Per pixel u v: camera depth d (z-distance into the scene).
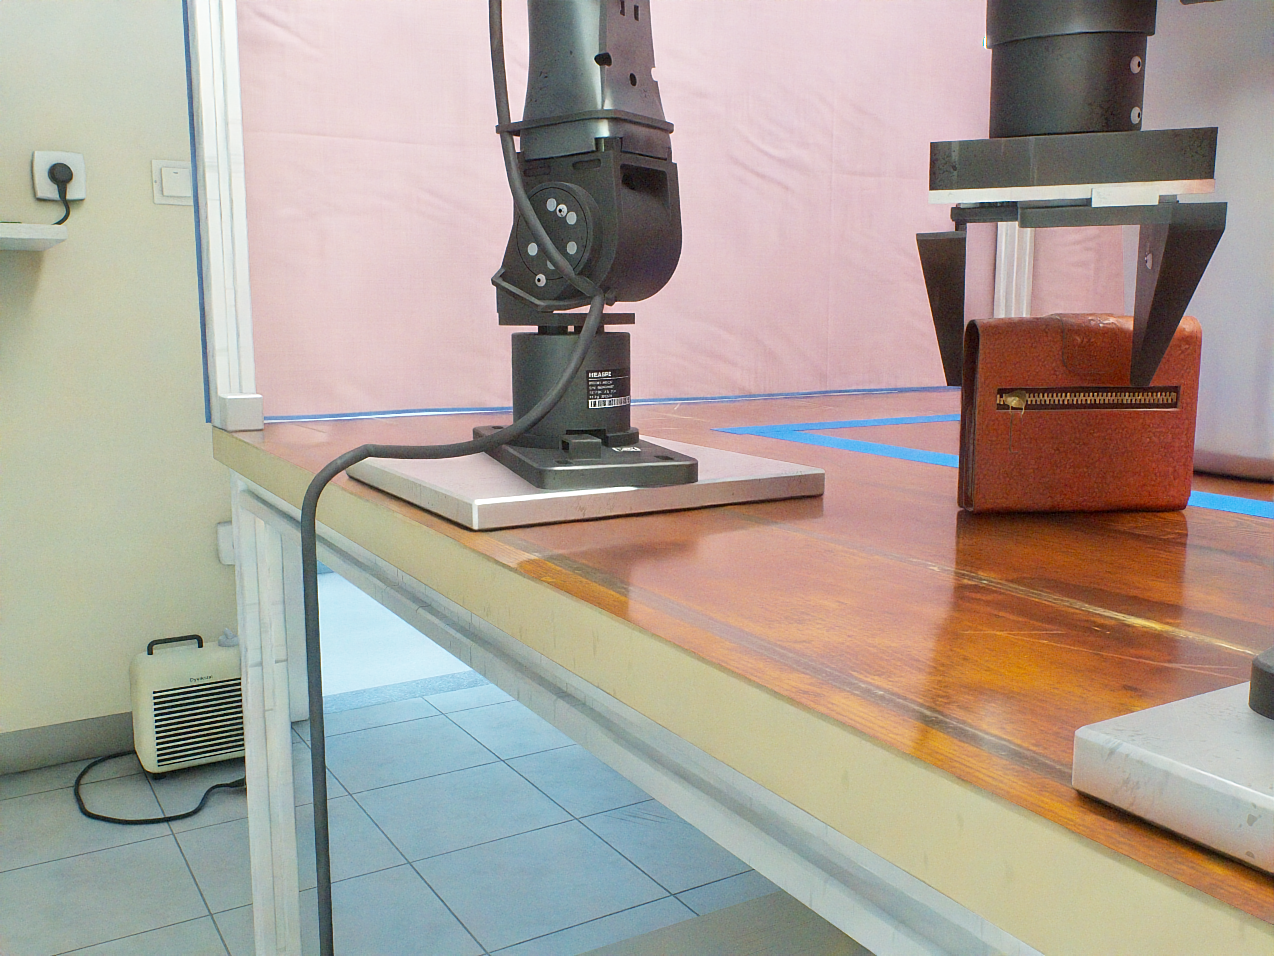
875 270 1.247
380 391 0.993
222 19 0.850
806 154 1.180
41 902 1.686
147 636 2.255
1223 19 0.578
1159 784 0.202
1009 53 0.432
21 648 2.141
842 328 1.240
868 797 0.252
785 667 0.297
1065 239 1.283
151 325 2.185
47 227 1.721
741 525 0.490
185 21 0.882
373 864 1.801
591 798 2.042
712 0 1.096
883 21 1.208
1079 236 1.270
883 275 1.252
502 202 1.012
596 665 0.360
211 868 1.788
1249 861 0.188
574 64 0.533
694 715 0.312
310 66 0.923
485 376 1.028
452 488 0.504
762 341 1.181
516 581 0.410
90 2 2.063
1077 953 0.205
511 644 0.444
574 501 0.495
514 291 0.546
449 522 0.498
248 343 0.889
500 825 1.936
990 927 0.237
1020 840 0.215
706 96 1.107
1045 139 0.423
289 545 2.365
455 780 2.120
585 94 0.530
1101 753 0.212
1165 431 0.514
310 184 0.935
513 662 0.455
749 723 0.289
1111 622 0.339
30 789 2.082
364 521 0.567
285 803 0.939
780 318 1.189
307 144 0.930
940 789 0.232
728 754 0.299
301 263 0.940
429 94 0.981
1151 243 0.457
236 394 0.874
